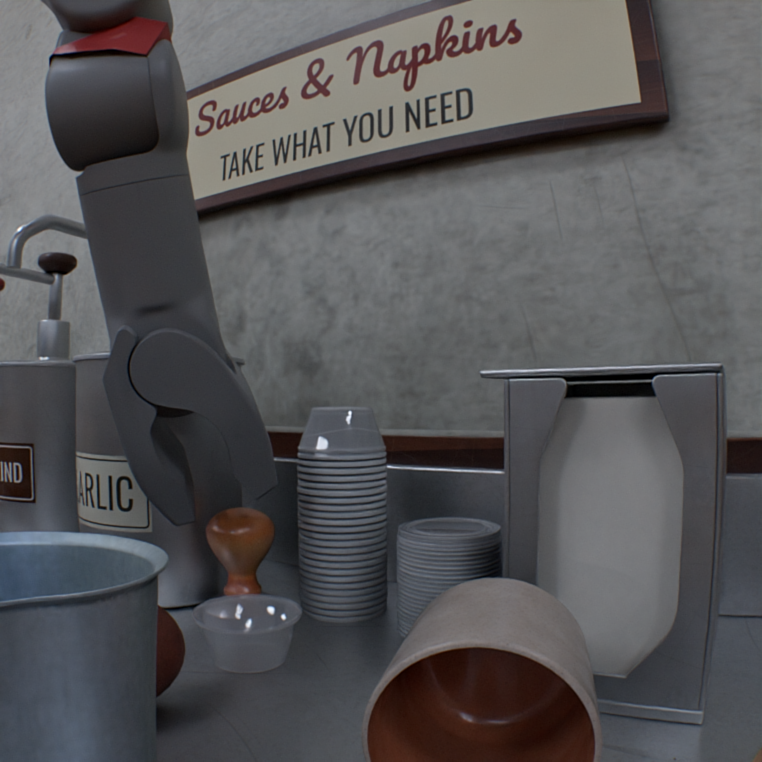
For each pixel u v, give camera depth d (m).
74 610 0.147
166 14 0.324
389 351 0.533
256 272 0.613
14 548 0.203
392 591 0.477
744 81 0.390
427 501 0.489
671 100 0.419
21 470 0.500
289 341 0.588
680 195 0.416
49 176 0.843
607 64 0.429
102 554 0.210
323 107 0.562
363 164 0.536
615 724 0.249
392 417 0.529
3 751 0.128
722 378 0.244
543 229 0.468
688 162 0.413
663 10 0.420
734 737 0.220
